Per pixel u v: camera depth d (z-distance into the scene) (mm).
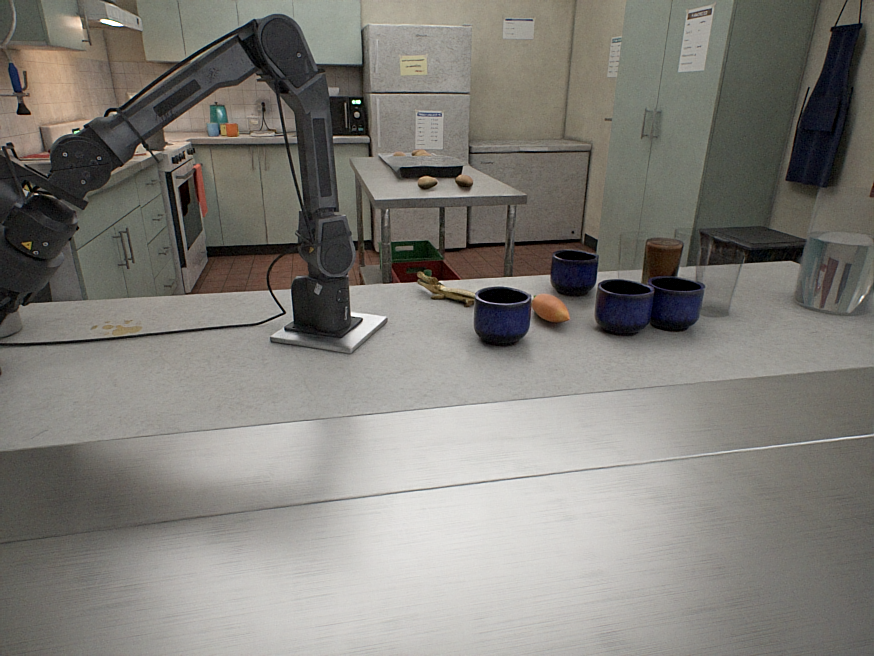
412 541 507
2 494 564
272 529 520
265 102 4853
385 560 487
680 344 901
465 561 486
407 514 539
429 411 710
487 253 4934
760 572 479
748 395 753
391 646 413
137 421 686
